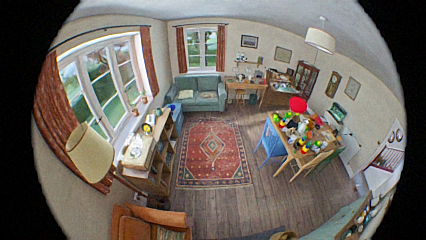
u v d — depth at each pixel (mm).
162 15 1241
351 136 1550
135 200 1119
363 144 1175
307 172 1640
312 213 1173
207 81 2837
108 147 484
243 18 1855
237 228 1198
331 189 1401
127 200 956
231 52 2625
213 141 2345
